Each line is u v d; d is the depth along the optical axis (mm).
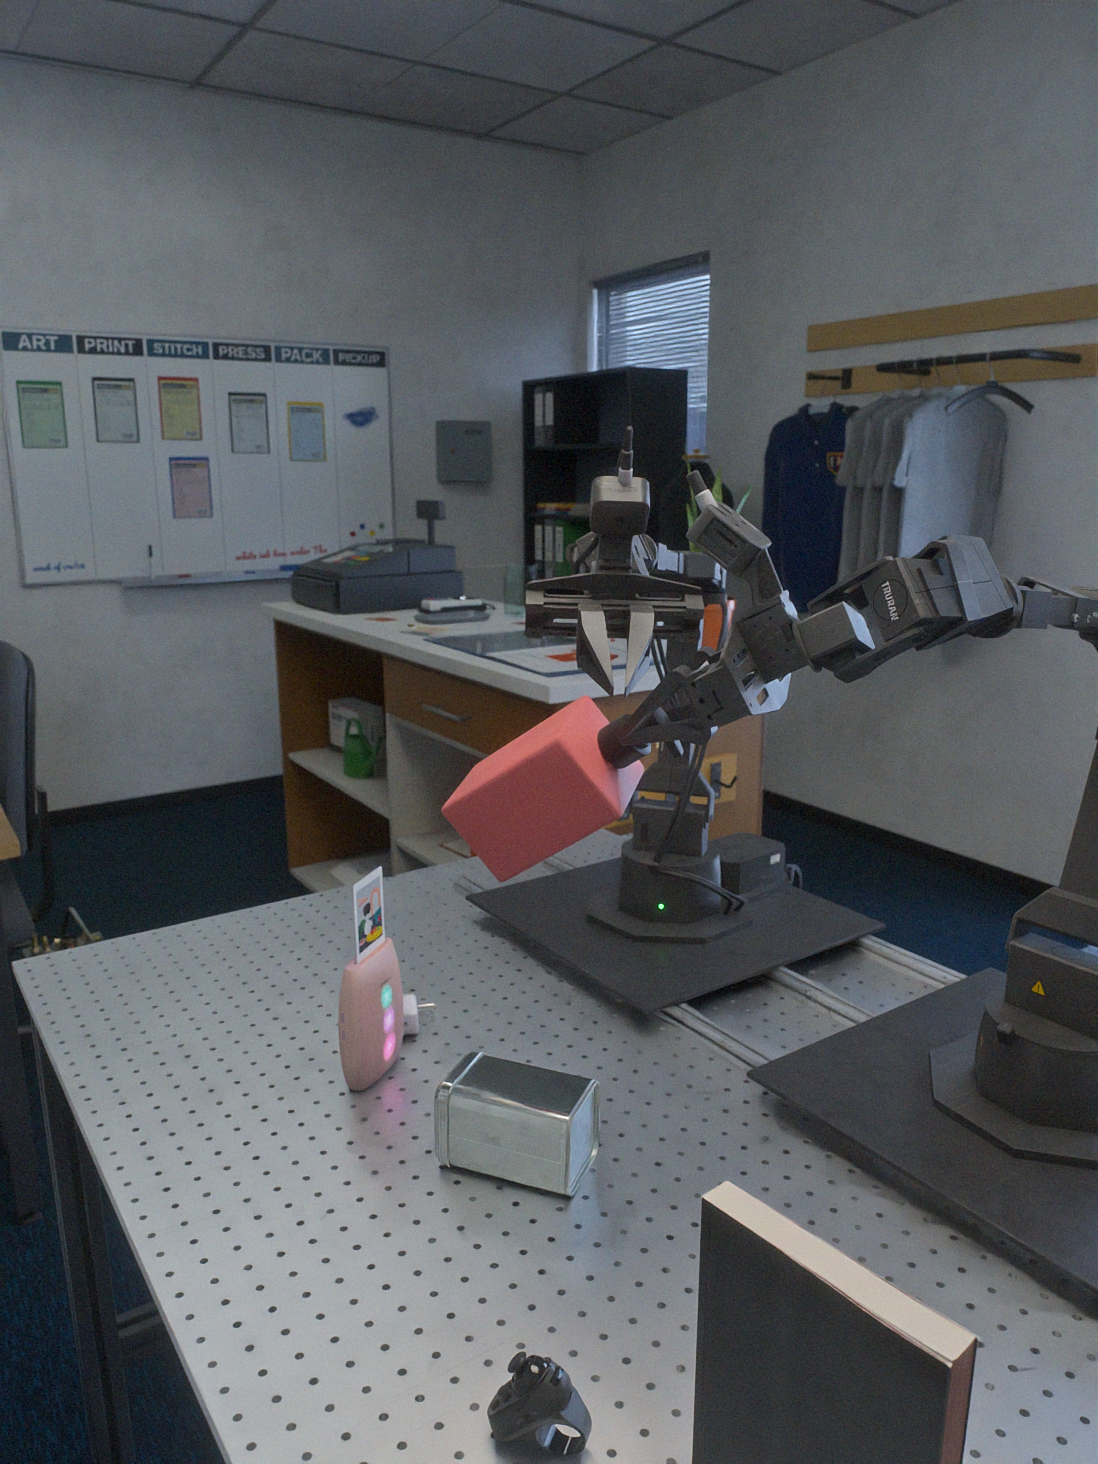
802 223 3864
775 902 1397
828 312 3820
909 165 3462
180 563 4260
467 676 2232
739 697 676
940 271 3421
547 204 4858
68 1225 1333
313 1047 1099
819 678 4086
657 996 1148
